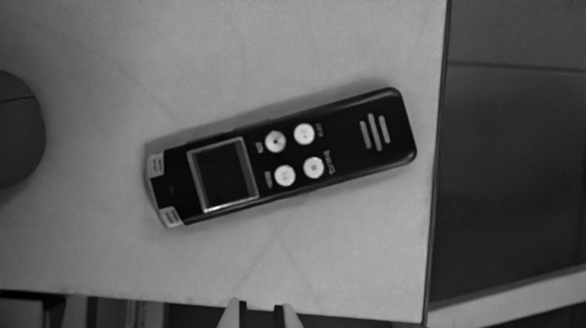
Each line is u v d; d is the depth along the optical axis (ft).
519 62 4.044
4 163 1.091
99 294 1.167
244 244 1.155
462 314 3.651
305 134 1.107
